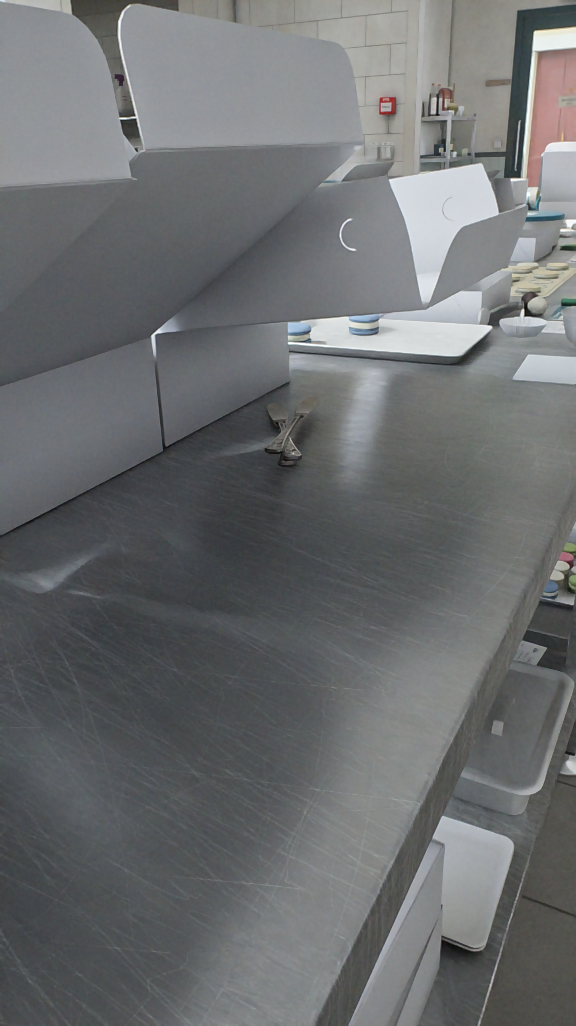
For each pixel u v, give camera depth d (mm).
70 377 633
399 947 801
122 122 6495
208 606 500
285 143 466
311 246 627
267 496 654
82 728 398
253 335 875
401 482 673
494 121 8378
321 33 4725
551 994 1208
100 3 6203
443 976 981
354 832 333
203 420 818
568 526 639
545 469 690
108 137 331
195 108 395
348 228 608
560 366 993
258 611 493
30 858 326
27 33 294
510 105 8246
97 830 338
